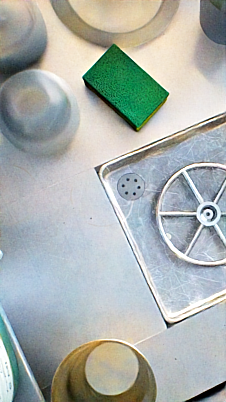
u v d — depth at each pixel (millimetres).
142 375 740
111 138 799
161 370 790
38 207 780
